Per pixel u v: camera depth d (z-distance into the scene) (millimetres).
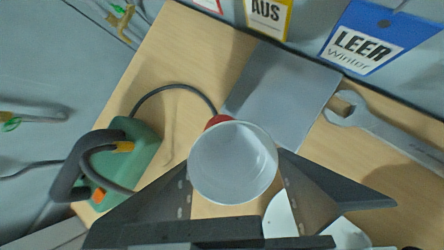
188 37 353
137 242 57
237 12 298
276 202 253
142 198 85
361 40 124
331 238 68
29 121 955
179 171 123
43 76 897
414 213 225
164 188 97
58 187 236
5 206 1100
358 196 61
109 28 1029
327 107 267
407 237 225
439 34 149
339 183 72
